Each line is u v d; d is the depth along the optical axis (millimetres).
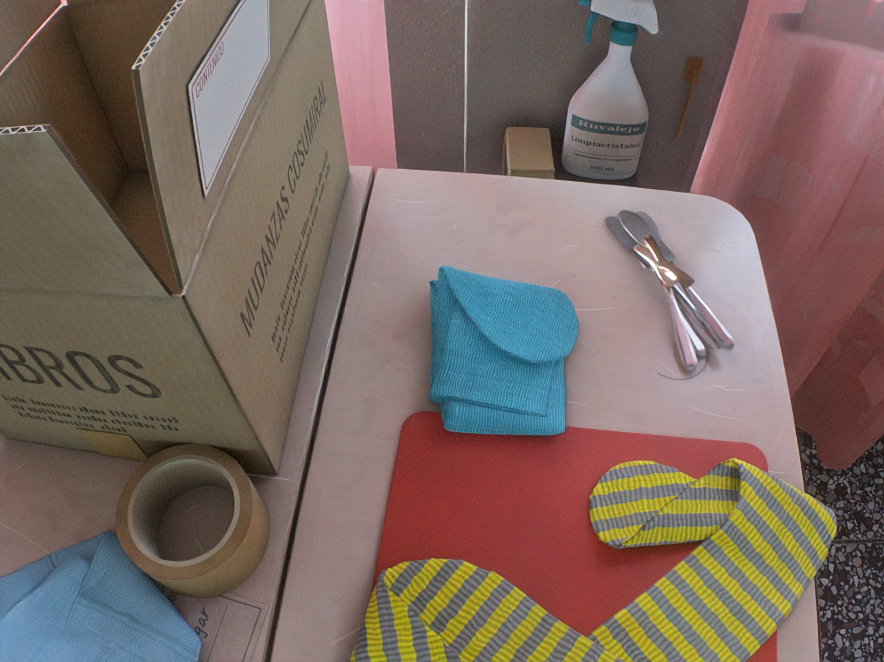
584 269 615
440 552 465
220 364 376
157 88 237
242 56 340
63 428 479
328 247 623
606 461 502
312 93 522
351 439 521
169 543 472
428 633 416
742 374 547
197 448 465
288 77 456
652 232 615
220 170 347
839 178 696
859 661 1033
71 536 472
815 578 1139
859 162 659
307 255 549
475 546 467
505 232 642
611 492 481
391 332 578
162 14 541
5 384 430
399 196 673
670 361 556
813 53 636
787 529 449
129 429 461
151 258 630
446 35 837
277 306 480
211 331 359
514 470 500
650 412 529
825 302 825
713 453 502
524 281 608
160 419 440
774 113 712
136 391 409
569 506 482
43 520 479
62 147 218
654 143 940
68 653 412
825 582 1132
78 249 284
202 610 442
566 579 451
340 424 528
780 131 731
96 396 423
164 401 416
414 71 890
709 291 599
